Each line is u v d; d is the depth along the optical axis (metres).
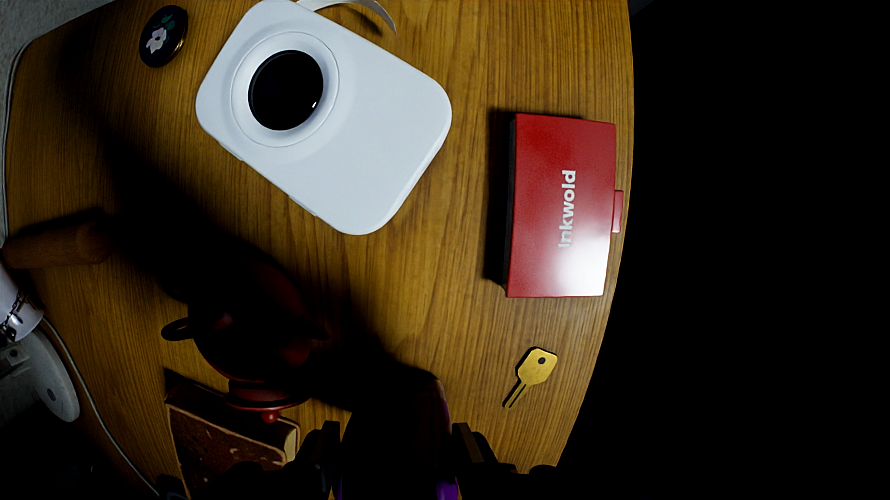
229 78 0.136
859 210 0.557
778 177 0.769
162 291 0.197
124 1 0.178
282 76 0.133
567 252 0.151
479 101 0.165
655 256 0.867
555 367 0.175
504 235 0.171
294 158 0.138
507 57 0.161
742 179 0.798
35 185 0.207
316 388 0.191
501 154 0.167
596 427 0.892
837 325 0.640
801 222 0.764
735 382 0.865
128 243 0.168
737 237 0.821
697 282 0.856
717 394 0.880
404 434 0.132
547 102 0.161
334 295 0.183
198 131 0.181
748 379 0.856
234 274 0.148
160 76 0.181
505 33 0.159
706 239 0.839
